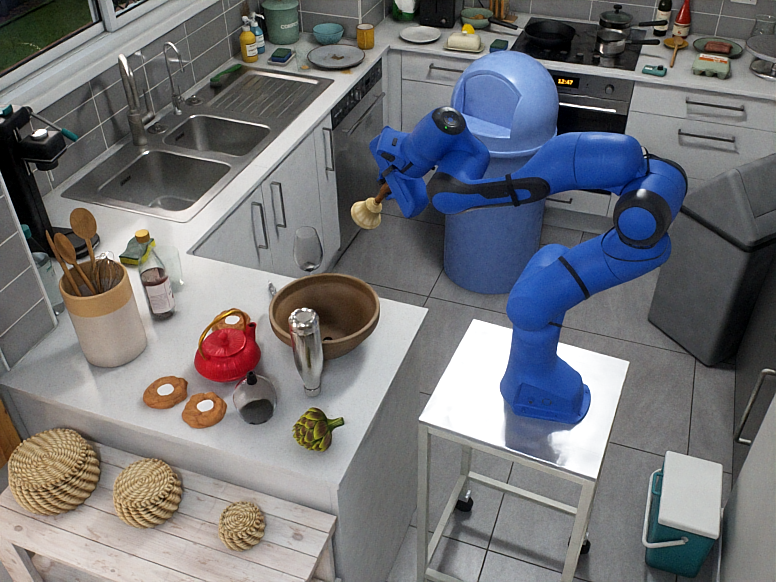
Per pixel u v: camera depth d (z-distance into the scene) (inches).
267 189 109.85
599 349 129.00
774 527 74.46
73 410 72.84
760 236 109.57
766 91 126.60
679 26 142.73
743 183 109.35
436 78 144.76
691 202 116.73
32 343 78.30
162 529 68.09
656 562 96.58
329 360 77.08
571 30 143.40
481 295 140.27
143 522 66.93
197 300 84.57
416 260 148.79
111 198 105.44
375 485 80.32
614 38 140.51
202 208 99.01
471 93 123.38
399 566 97.75
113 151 110.91
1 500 70.36
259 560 65.70
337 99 125.08
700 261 118.99
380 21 151.22
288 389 73.96
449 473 108.94
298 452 67.98
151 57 116.05
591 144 56.18
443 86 145.27
